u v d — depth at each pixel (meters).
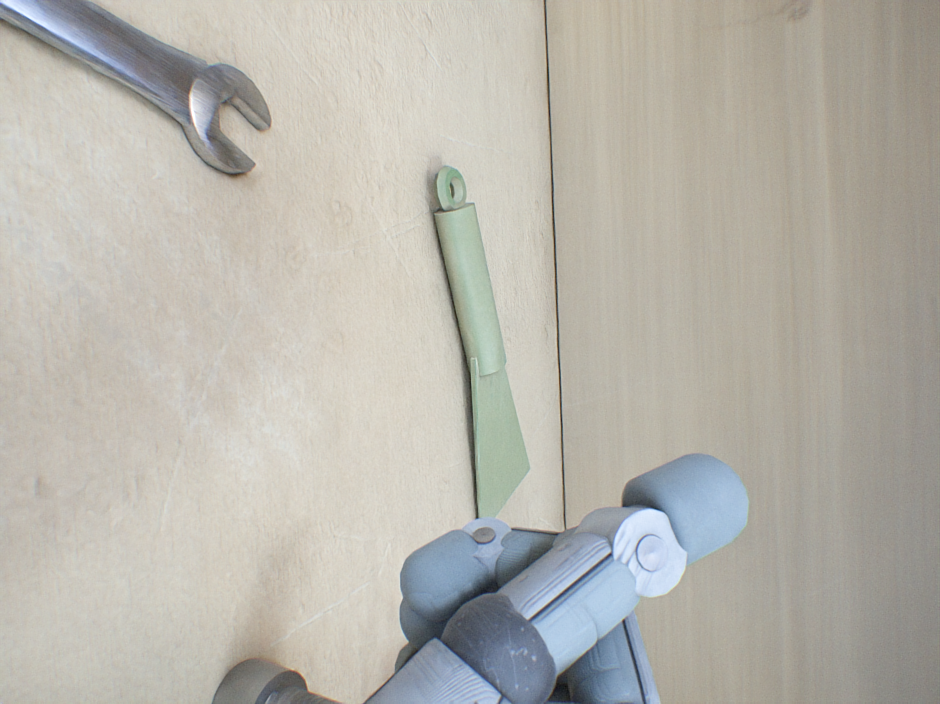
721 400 0.465
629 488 0.140
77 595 0.199
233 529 0.250
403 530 0.344
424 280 0.365
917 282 0.402
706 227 0.463
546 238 0.513
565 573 0.123
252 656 0.257
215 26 0.246
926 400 0.403
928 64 0.392
